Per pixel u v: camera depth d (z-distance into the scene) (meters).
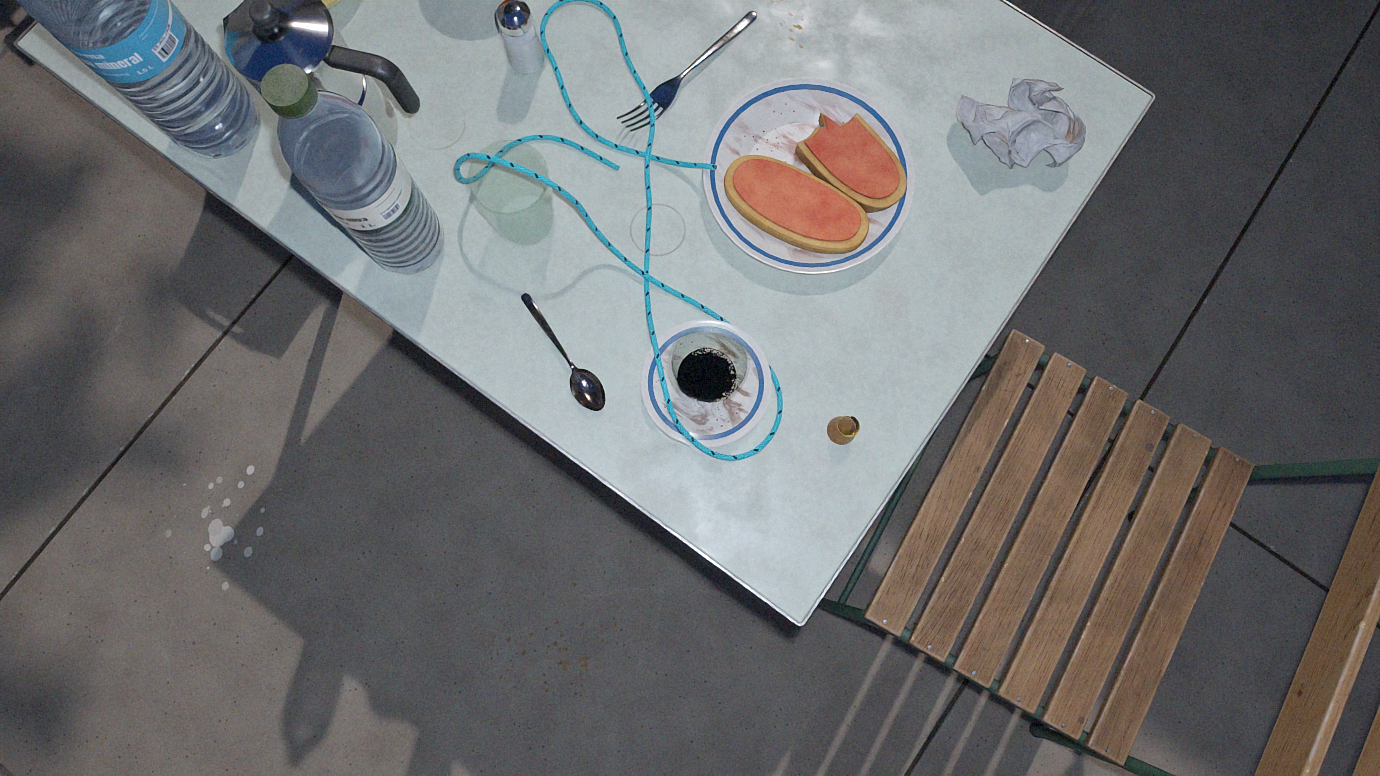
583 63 0.897
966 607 1.081
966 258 0.860
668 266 0.853
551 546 1.528
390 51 0.896
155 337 1.592
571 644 1.494
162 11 0.699
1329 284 1.654
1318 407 1.604
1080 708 1.064
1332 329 1.636
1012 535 1.546
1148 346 1.622
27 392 1.567
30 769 1.436
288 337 1.596
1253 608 1.526
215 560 1.512
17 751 1.441
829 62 0.902
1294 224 1.678
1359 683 1.503
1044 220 0.870
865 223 0.837
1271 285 1.651
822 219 0.837
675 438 0.806
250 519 1.528
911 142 0.885
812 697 1.483
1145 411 1.140
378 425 1.566
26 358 1.580
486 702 1.472
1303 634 1.518
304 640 1.487
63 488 1.533
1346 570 0.893
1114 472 1.123
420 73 0.891
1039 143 0.857
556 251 0.854
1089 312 1.634
